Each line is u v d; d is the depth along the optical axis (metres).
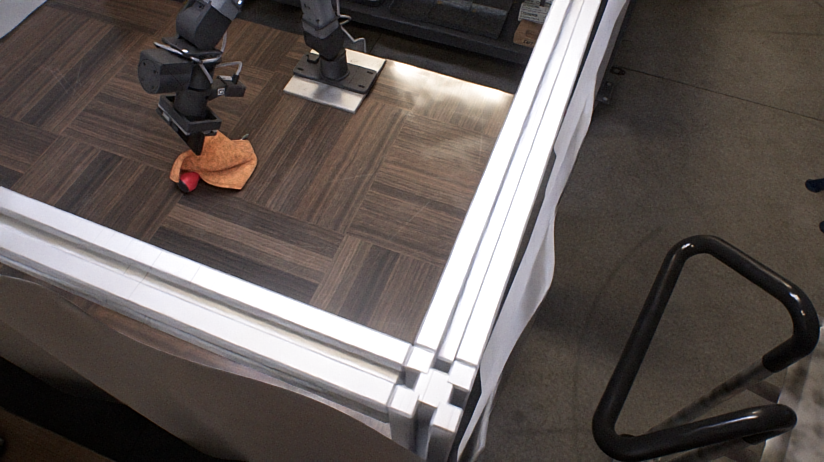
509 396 1.686
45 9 1.481
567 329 1.799
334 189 1.179
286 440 0.485
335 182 1.189
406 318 1.030
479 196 0.389
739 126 2.263
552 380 1.712
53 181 1.184
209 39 0.965
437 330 0.338
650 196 2.075
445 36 2.110
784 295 0.721
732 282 1.892
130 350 0.377
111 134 1.253
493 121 1.283
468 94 1.327
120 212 1.144
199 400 0.432
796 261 1.937
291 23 2.561
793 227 2.011
